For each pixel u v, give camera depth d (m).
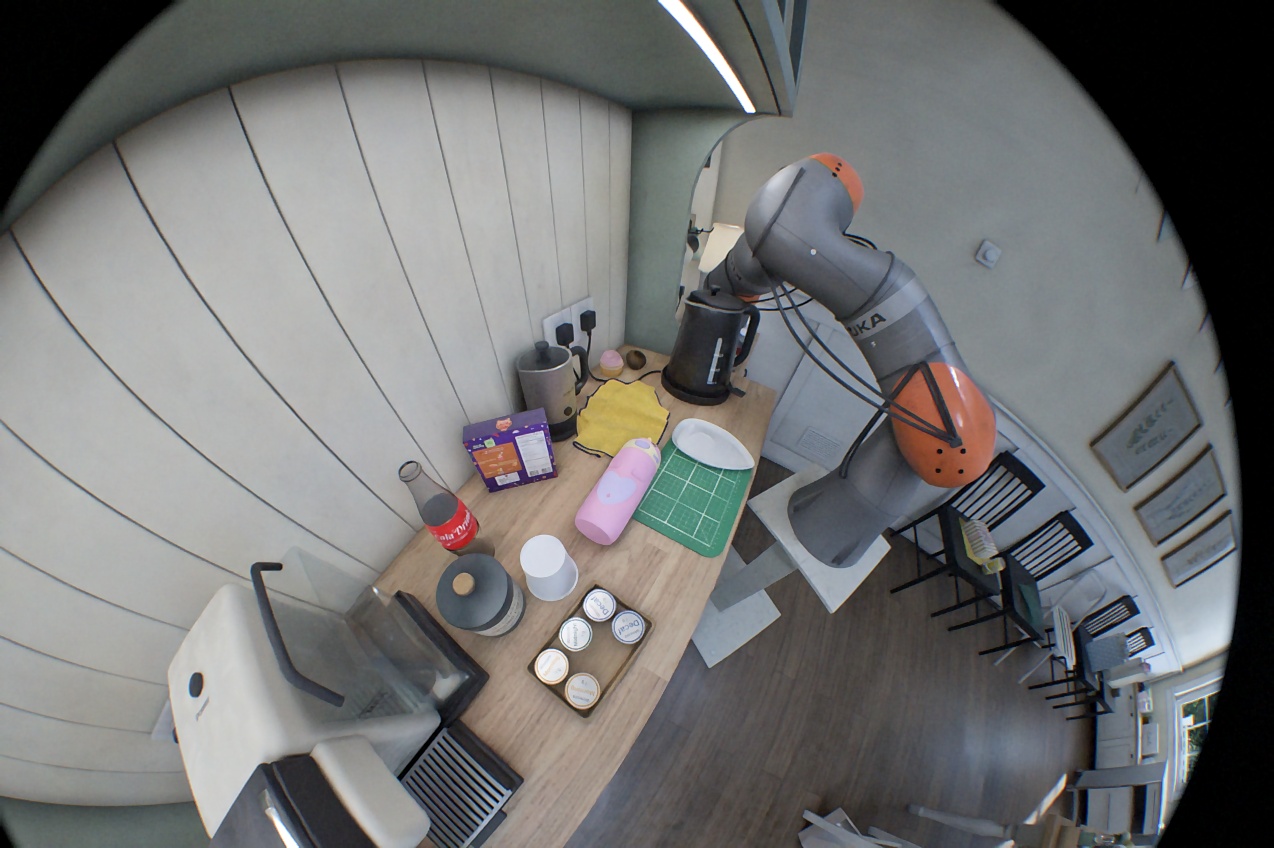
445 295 0.283
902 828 0.508
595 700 0.284
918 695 0.824
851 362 0.949
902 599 1.097
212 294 0.092
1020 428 0.481
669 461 0.497
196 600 0.157
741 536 1.384
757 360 1.257
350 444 0.279
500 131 0.182
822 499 0.500
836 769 0.755
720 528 0.421
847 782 0.712
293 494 0.238
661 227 0.448
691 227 0.719
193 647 0.107
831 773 0.752
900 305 0.204
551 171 0.268
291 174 0.084
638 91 0.187
